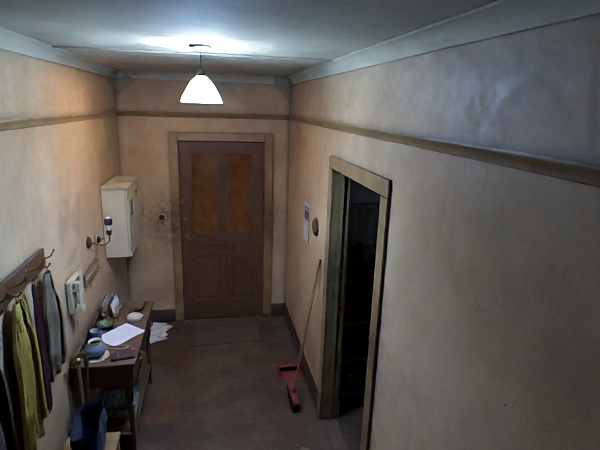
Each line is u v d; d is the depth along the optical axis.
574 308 1.015
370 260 4.959
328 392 3.477
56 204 2.668
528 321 1.168
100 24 1.709
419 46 1.713
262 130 4.701
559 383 1.063
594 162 0.953
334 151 3.017
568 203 1.027
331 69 2.969
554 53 1.058
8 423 1.829
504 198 1.257
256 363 4.278
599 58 0.933
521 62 1.174
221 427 3.409
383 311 2.189
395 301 2.040
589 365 0.975
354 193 5.092
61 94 2.787
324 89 3.251
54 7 1.408
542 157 1.076
